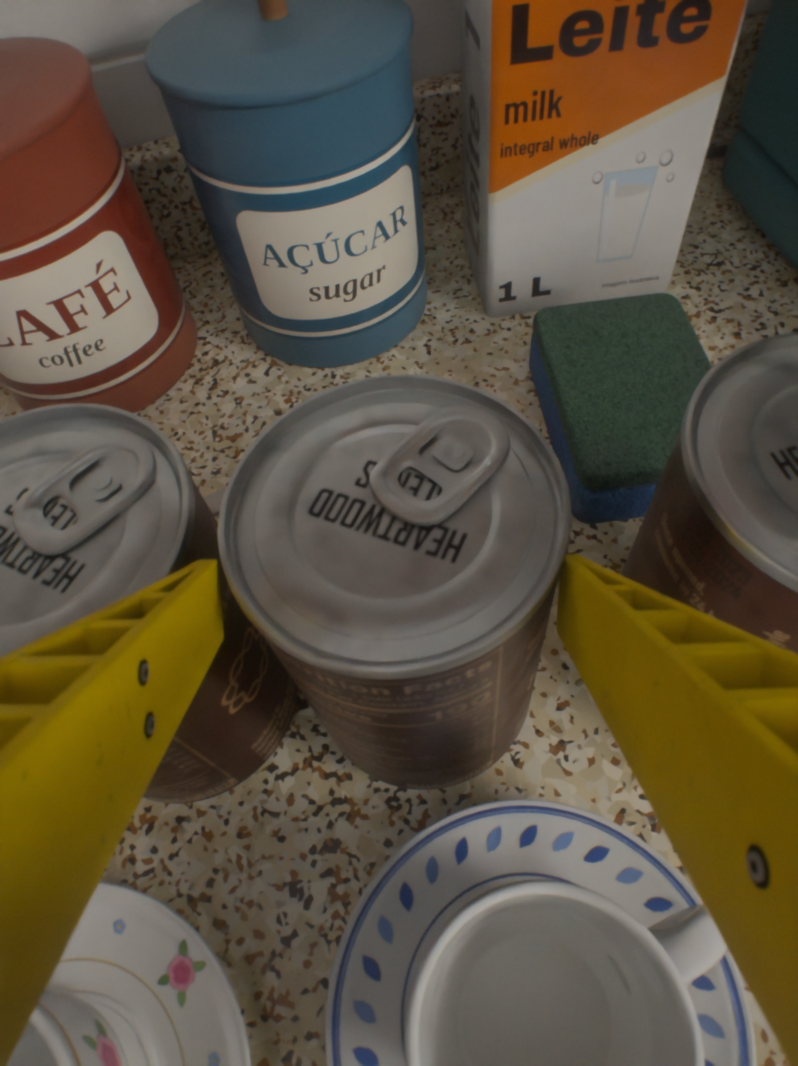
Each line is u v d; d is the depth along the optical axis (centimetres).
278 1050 18.7
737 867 7.0
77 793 7.6
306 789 22.5
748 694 7.8
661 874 18.9
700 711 7.9
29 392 29.8
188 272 37.6
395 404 16.3
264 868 21.2
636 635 10.0
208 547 16.0
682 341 27.8
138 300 28.7
